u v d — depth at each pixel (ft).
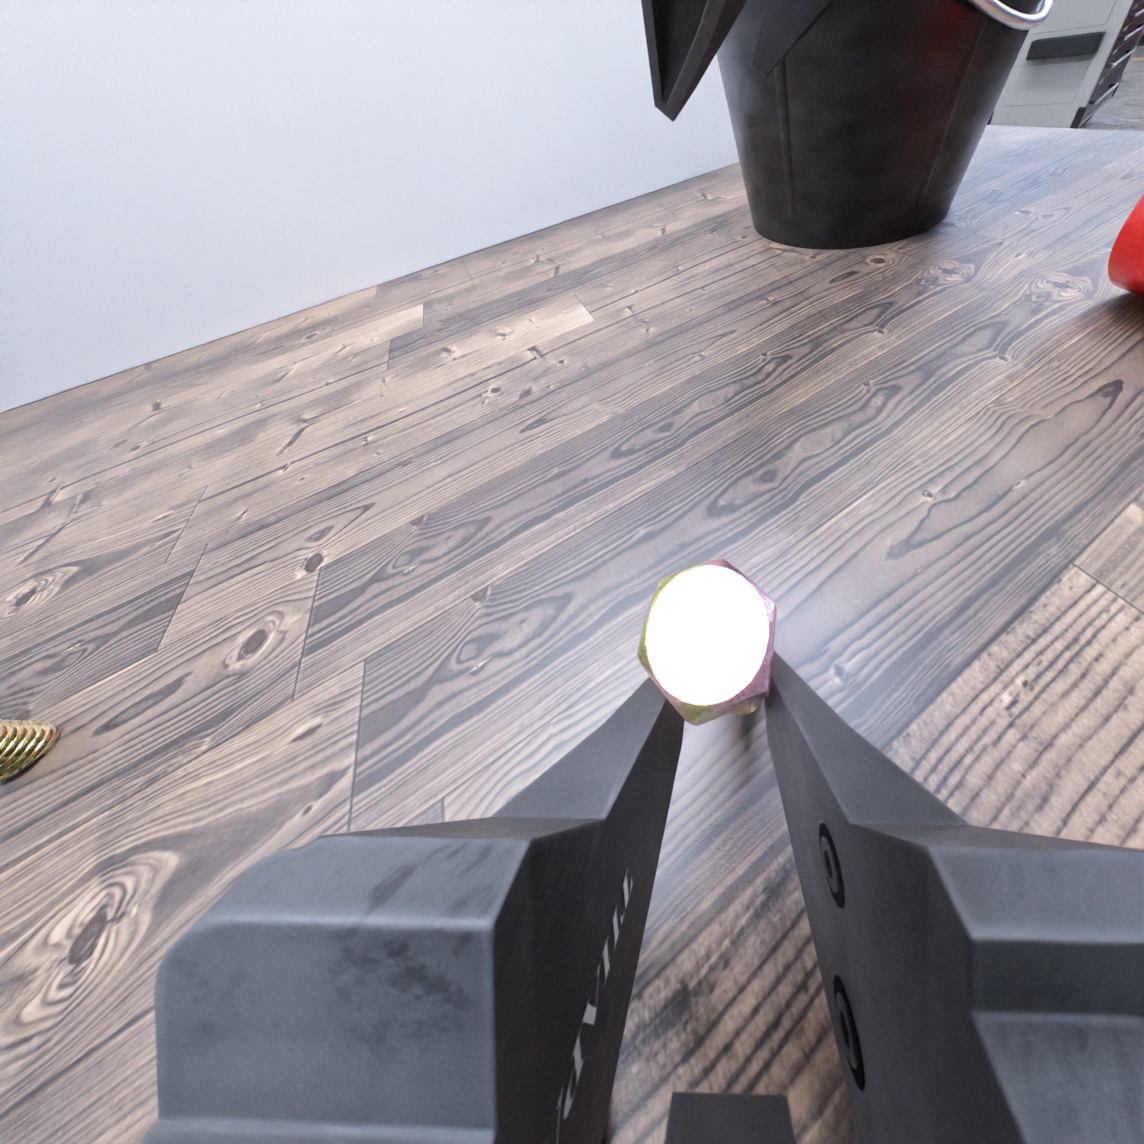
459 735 0.436
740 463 0.647
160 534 0.747
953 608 0.448
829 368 0.783
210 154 1.211
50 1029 0.331
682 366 0.867
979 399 0.664
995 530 0.503
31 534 0.809
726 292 1.082
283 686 0.505
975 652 0.415
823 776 0.191
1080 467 0.546
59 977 0.352
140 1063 0.311
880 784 0.185
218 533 0.724
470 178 1.573
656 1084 0.271
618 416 0.781
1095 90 7.164
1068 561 0.464
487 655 0.493
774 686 0.279
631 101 1.713
